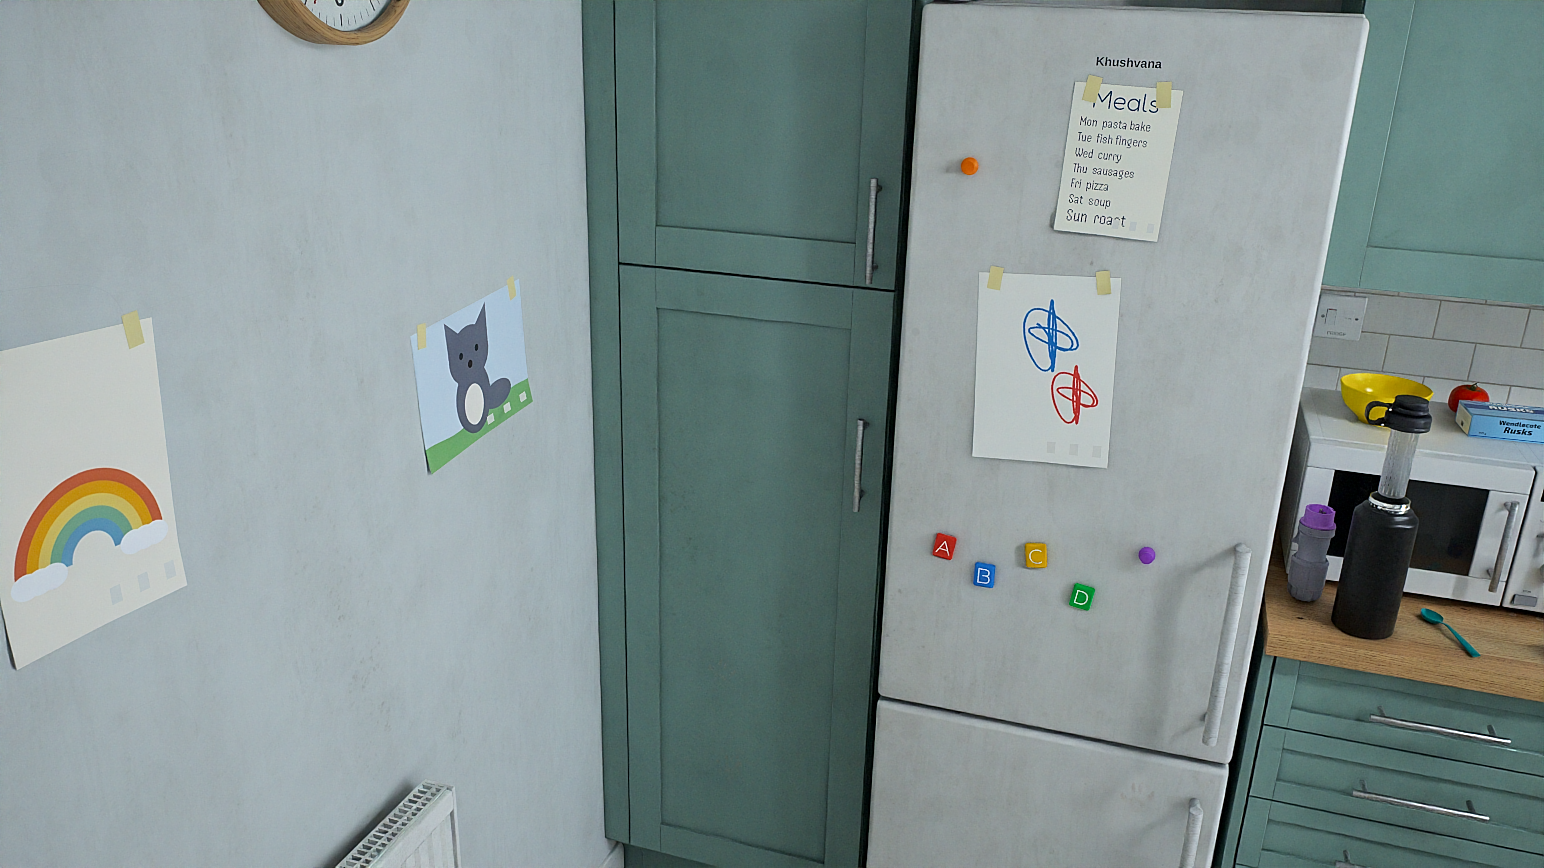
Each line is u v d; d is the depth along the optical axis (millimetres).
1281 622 1966
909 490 1985
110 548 1212
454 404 1781
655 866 2633
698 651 2339
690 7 1932
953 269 1842
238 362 1349
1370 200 1947
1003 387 1876
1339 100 1603
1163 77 1661
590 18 1984
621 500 2274
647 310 2124
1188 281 1739
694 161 2014
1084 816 2081
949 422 1924
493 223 1817
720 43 1935
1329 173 1635
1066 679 2007
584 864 2484
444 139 1667
